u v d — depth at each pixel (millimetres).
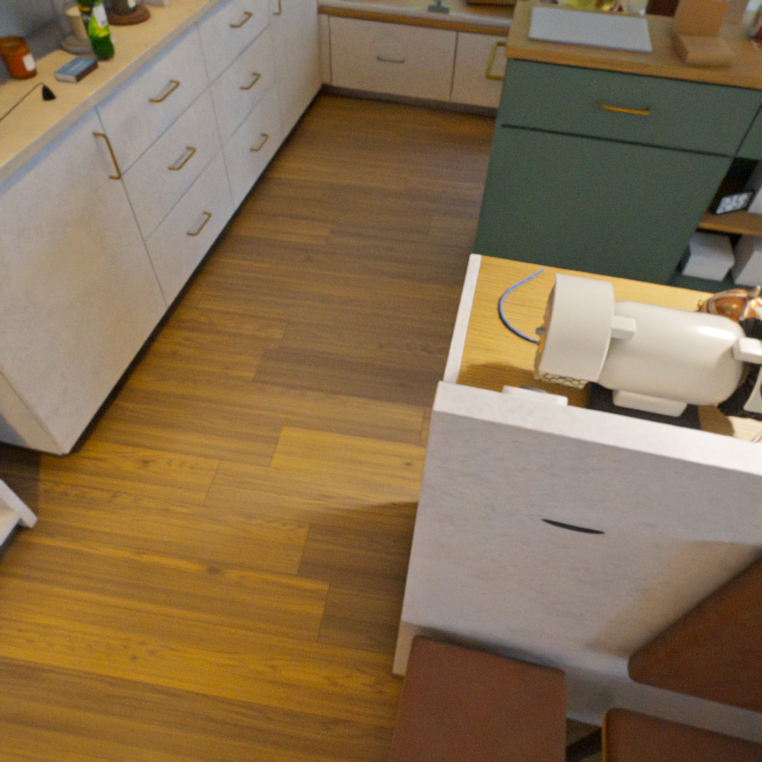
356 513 1715
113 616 1506
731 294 885
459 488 700
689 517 638
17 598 1527
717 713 1117
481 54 3041
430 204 2745
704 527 646
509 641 1073
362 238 2560
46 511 1686
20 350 1462
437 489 714
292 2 2705
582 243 2160
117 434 1864
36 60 1635
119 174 1652
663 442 577
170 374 2030
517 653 1114
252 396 1980
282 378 2035
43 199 1441
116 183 1705
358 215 2669
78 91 1524
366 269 2427
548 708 1011
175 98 1919
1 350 1402
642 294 991
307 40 2984
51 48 1689
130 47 1712
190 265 2234
